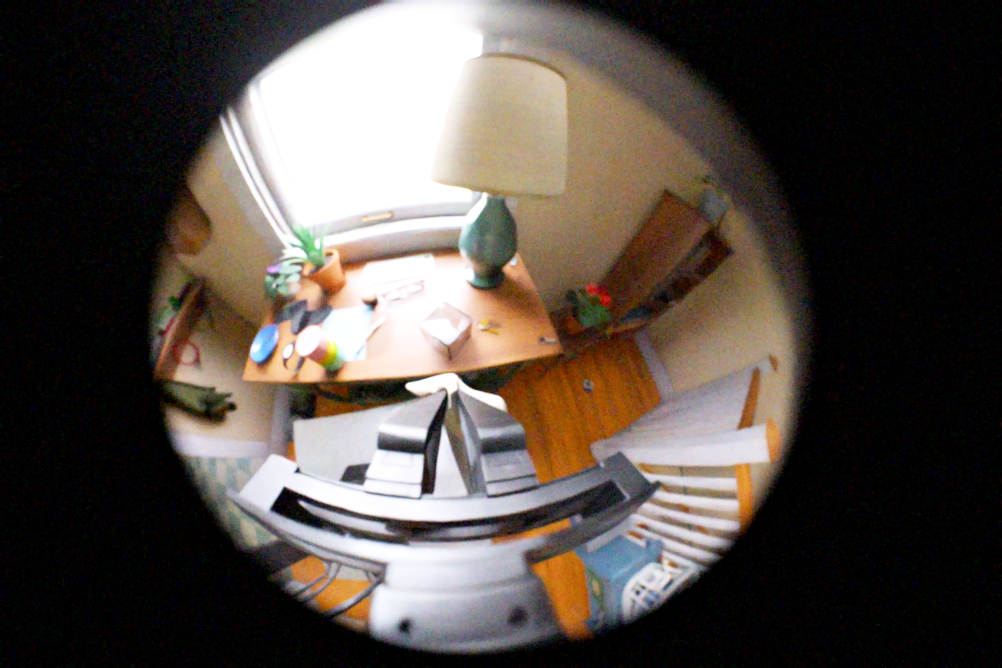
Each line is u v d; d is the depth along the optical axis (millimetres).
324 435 307
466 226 359
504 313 456
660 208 472
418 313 431
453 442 785
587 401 1095
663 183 405
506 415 76
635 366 1279
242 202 180
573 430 978
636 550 282
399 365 353
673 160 306
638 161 351
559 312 999
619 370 1247
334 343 309
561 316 984
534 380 1162
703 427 393
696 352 822
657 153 304
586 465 842
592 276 933
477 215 333
